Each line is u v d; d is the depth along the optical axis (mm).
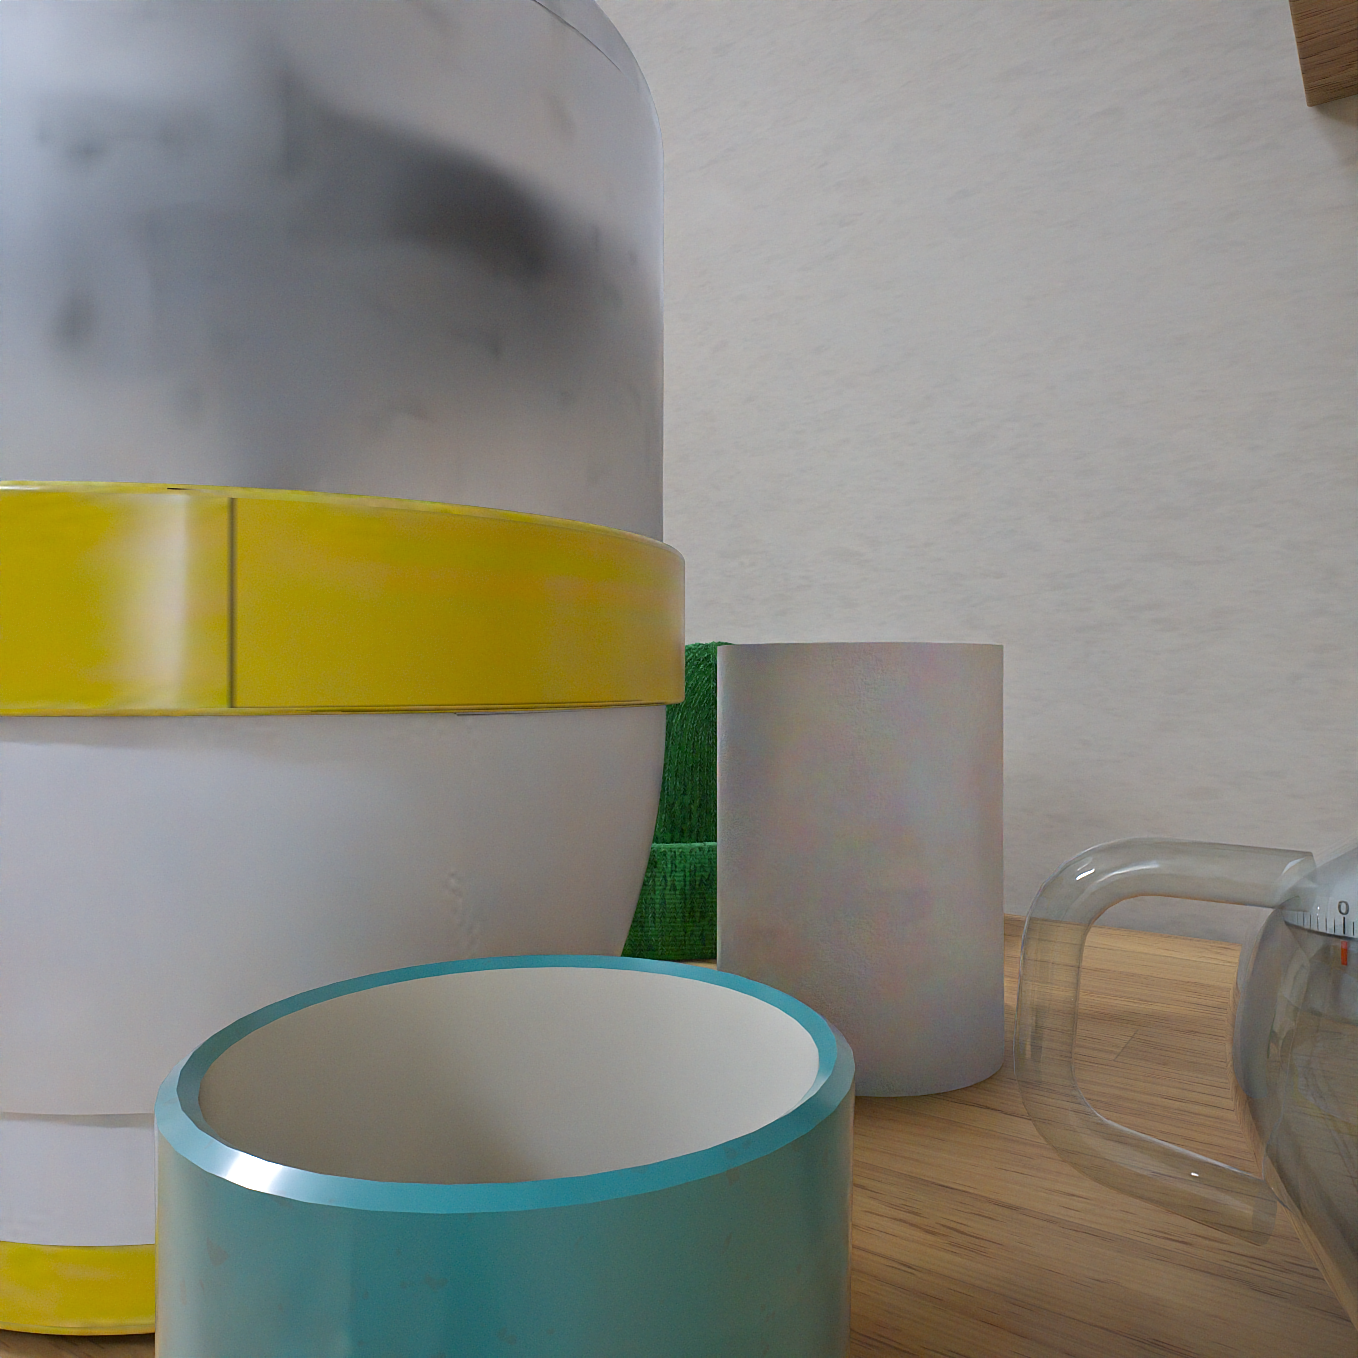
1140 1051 398
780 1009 149
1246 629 576
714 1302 100
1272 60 572
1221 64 585
